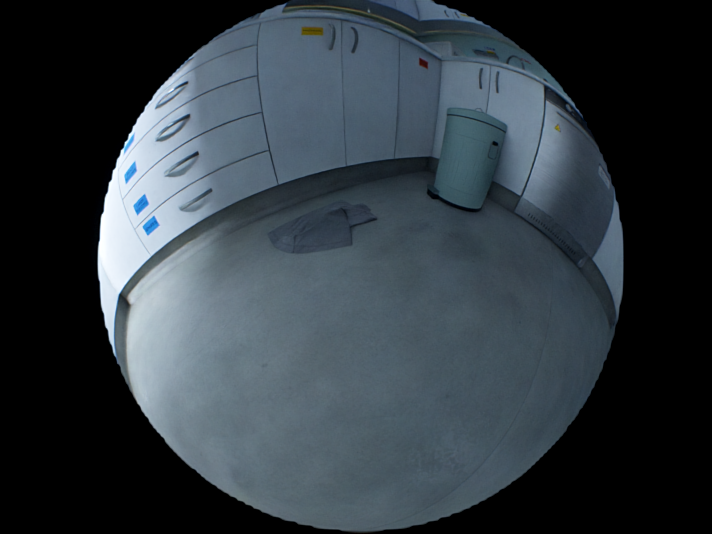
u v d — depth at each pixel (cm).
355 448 15.8
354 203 67.7
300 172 57.9
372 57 36.0
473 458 10.7
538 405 12.6
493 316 30.8
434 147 91.2
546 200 46.5
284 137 45.2
